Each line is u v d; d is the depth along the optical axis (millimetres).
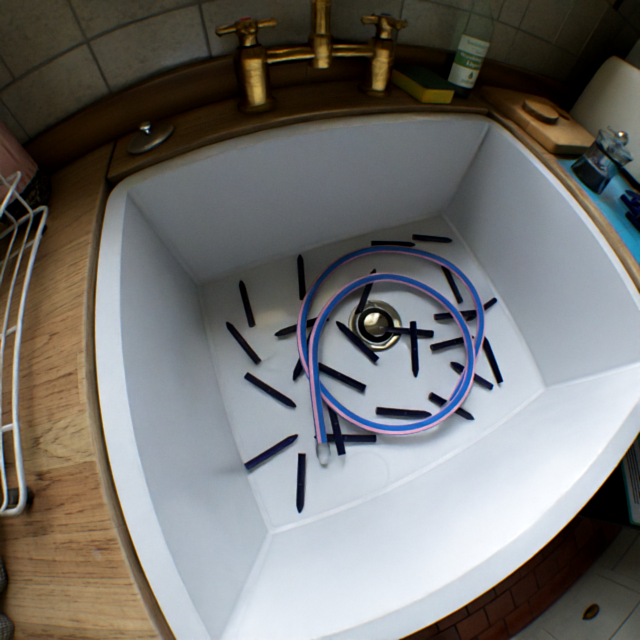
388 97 305
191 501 173
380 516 252
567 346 317
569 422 217
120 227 215
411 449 348
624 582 396
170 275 324
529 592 609
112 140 274
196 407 268
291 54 229
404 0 231
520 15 242
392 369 396
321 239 476
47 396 140
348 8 237
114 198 233
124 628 78
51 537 97
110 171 241
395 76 318
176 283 340
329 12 190
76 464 124
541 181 281
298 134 271
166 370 231
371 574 150
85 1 118
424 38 296
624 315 213
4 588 66
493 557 112
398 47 289
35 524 99
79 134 238
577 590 535
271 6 213
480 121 317
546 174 272
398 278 433
